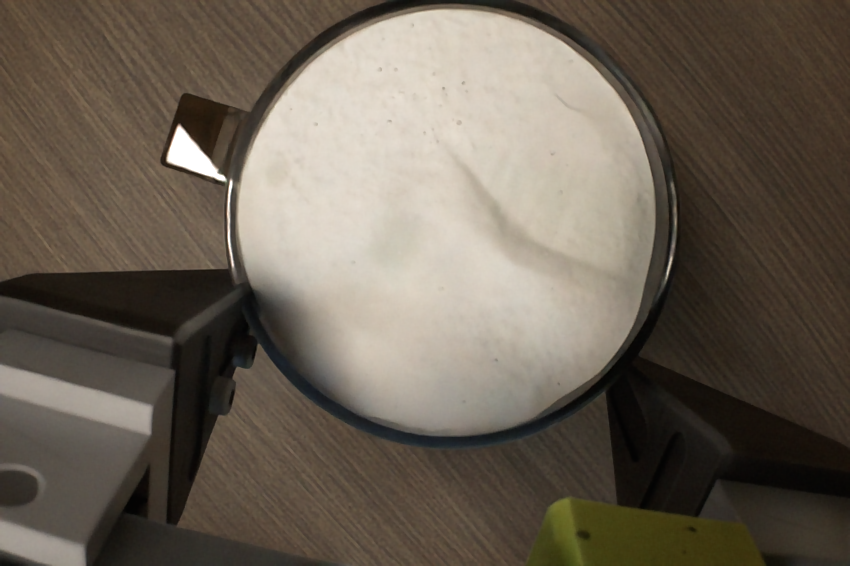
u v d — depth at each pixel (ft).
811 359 0.753
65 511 0.212
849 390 0.755
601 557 0.206
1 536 0.202
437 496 0.771
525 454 0.766
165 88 0.744
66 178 0.753
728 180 0.740
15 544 0.203
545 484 0.768
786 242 0.744
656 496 0.353
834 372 0.753
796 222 0.742
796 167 0.738
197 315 0.309
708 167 0.740
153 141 0.748
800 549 0.255
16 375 0.252
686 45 0.731
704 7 0.727
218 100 0.744
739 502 0.279
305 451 0.770
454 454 0.767
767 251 0.745
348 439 0.768
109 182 0.752
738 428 0.322
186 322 0.292
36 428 0.244
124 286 0.330
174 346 0.276
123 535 0.227
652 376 0.409
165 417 0.276
